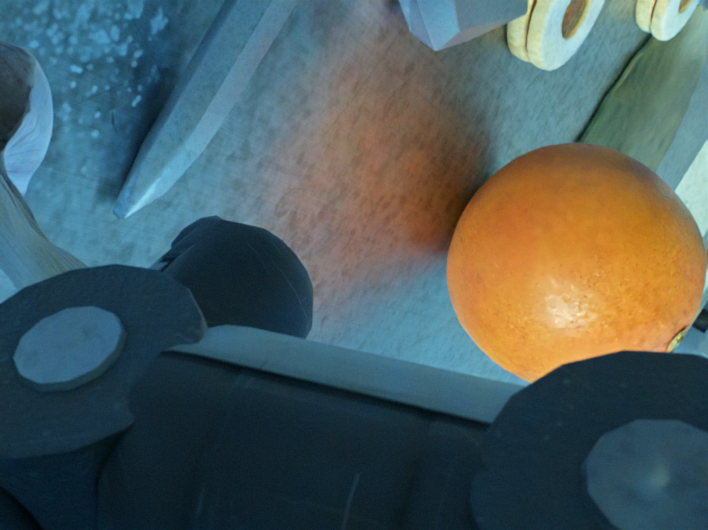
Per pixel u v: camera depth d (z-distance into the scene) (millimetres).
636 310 332
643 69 476
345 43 248
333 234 303
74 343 52
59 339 52
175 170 205
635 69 465
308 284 99
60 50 173
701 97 635
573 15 328
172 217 229
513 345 351
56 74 175
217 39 190
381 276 354
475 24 248
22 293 56
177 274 91
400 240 350
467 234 358
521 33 320
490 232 345
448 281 380
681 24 438
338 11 238
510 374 623
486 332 358
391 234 341
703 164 1032
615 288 328
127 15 182
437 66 298
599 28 400
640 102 506
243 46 190
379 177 308
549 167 344
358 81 264
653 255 329
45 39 169
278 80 233
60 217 197
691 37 518
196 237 96
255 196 253
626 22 424
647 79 492
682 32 497
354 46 253
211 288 90
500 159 389
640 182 339
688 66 548
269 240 96
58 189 192
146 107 200
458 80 316
